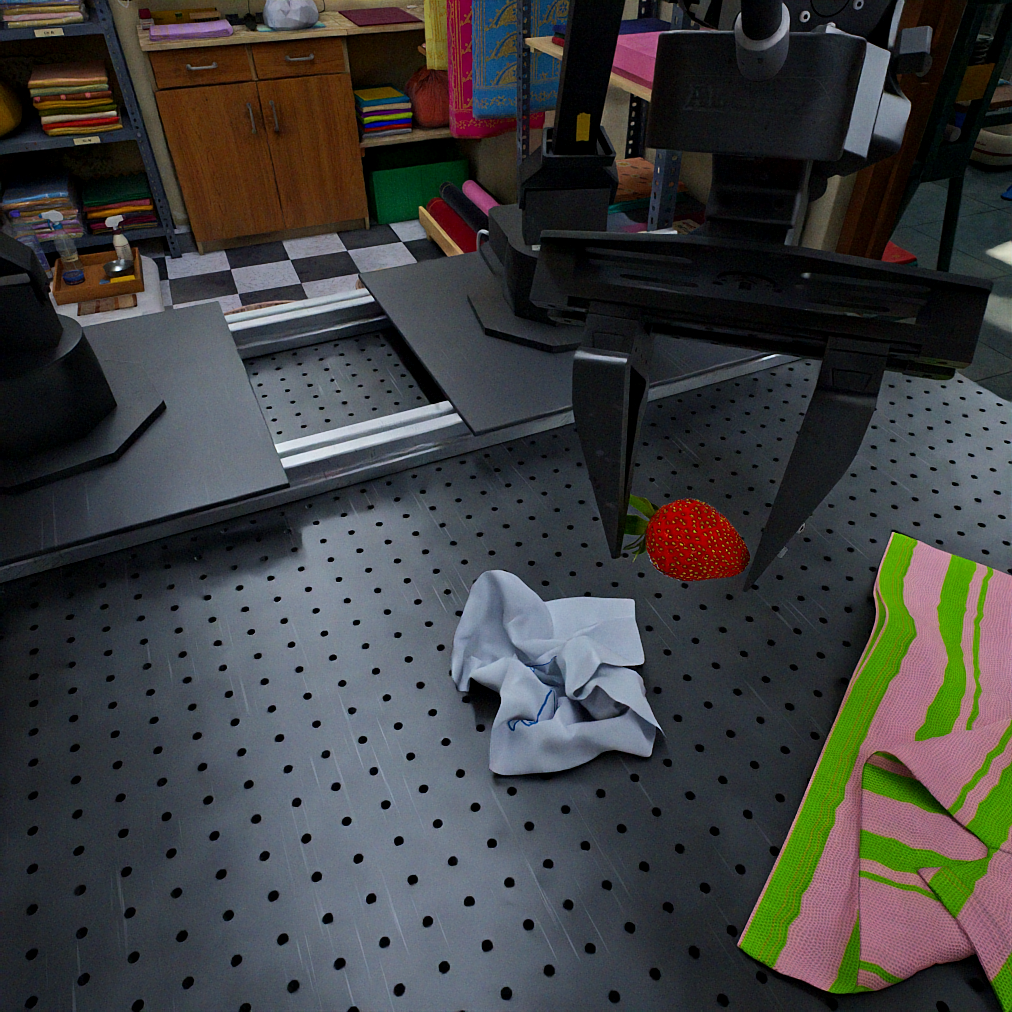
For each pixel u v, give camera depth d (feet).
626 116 7.547
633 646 1.778
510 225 3.071
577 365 0.889
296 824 1.544
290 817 1.555
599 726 1.592
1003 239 11.117
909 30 0.840
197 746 1.678
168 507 2.051
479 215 9.912
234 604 1.990
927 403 2.675
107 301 9.099
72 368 2.169
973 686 1.743
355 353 2.962
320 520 2.234
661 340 2.716
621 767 1.634
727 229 0.807
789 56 0.549
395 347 2.995
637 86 5.076
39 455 2.180
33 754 1.666
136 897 1.439
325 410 2.666
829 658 1.847
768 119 0.570
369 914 1.413
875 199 5.337
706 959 1.353
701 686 1.789
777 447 2.488
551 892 1.441
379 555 2.123
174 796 1.591
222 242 10.962
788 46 0.547
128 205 10.236
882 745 1.656
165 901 1.433
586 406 0.902
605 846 1.506
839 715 1.711
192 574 2.073
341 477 2.317
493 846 1.543
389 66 11.506
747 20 0.505
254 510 2.254
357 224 11.537
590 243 0.898
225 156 10.152
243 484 2.122
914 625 1.782
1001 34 5.694
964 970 1.337
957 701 1.702
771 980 1.328
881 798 1.560
